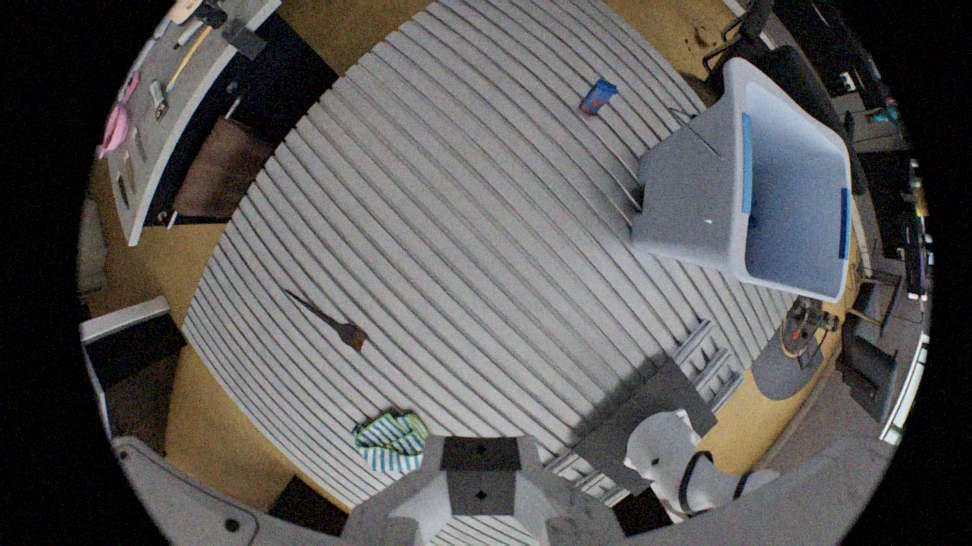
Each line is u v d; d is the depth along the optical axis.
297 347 0.607
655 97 0.573
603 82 0.458
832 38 0.543
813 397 1.548
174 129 0.332
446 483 0.065
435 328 0.612
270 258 0.570
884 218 1.035
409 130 0.557
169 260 1.178
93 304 1.086
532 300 0.616
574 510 0.050
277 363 0.601
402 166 0.566
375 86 0.537
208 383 1.298
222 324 0.581
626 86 0.567
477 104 0.558
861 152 0.999
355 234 0.577
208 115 0.445
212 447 1.361
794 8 0.720
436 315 0.608
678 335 0.648
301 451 0.641
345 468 0.649
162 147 0.330
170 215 0.510
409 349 0.614
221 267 0.569
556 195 0.592
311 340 0.599
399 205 0.576
